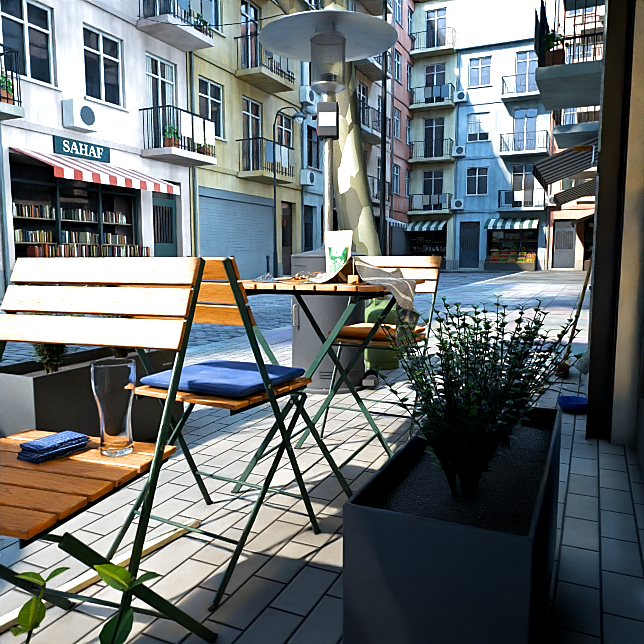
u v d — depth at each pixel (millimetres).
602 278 2531
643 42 2322
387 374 4008
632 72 2348
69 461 1010
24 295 1164
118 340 1061
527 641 858
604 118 2465
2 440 1126
